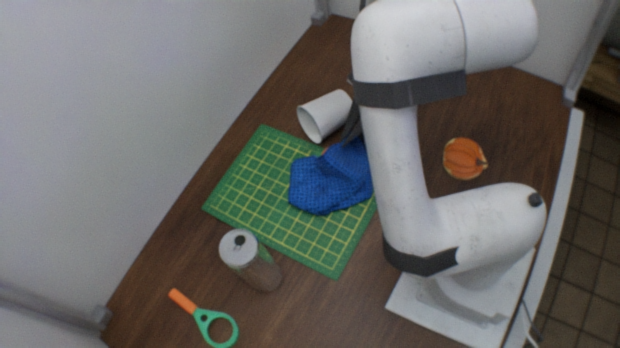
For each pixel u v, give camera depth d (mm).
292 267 672
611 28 1319
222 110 809
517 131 735
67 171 520
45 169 483
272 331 619
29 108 429
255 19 785
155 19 566
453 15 290
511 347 539
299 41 961
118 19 505
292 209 726
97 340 627
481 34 292
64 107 480
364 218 695
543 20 677
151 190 705
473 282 478
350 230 688
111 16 492
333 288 642
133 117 605
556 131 719
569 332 1180
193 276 689
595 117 1615
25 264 489
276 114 850
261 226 718
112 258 665
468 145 726
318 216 711
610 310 1179
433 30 291
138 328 650
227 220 735
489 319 536
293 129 822
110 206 624
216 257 702
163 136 684
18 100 410
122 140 601
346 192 701
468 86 810
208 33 684
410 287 605
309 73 898
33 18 387
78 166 537
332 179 729
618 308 1175
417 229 345
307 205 706
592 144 1548
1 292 430
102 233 625
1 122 397
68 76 468
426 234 349
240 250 538
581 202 1426
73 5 430
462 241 354
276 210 730
